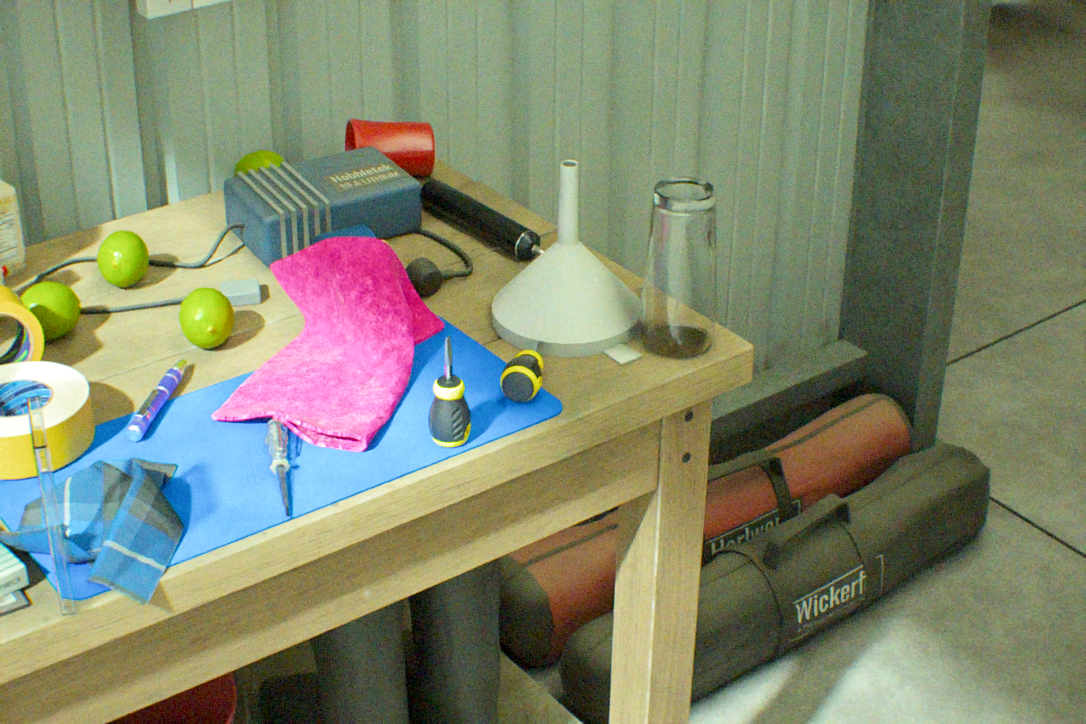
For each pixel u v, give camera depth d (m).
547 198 2.661
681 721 2.095
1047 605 2.827
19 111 2.087
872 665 2.702
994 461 3.202
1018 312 3.702
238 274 1.966
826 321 3.206
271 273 1.968
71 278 1.959
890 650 2.733
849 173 3.074
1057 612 2.811
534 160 2.614
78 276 1.963
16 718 1.485
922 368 3.104
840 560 2.727
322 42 2.300
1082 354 3.548
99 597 1.456
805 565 2.689
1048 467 3.184
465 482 1.657
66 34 2.068
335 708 2.087
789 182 3.001
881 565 2.772
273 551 1.546
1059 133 4.572
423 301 1.913
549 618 2.631
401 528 1.678
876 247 3.105
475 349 1.819
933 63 2.858
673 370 1.790
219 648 1.598
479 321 1.875
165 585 1.486
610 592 2.708
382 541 1.670
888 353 3.160
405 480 1.615
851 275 3.181
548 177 2.645
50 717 1.508
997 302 3.741
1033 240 4.007
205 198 2.142
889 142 2.999
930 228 2.980
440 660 2.150
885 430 3.009
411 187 2.024
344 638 2.019
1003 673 2.679
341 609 1.673
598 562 2.694
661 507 1.899
